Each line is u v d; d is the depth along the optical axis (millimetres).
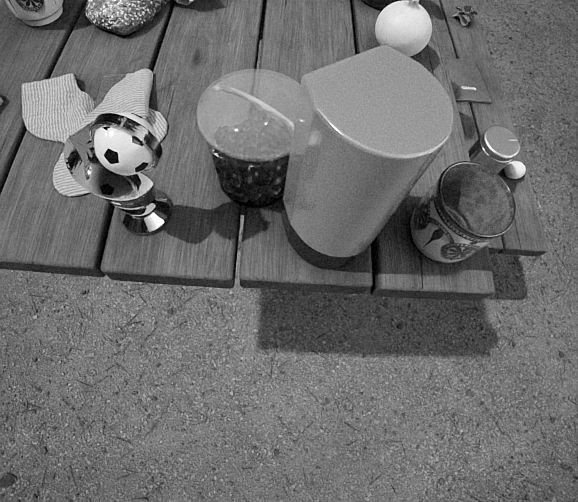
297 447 985
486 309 1186
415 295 413
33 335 1036
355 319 1141
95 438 946
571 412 1070
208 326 1097
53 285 1100
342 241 318
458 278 403
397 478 969
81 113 432
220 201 415
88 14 502
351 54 529
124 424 969
